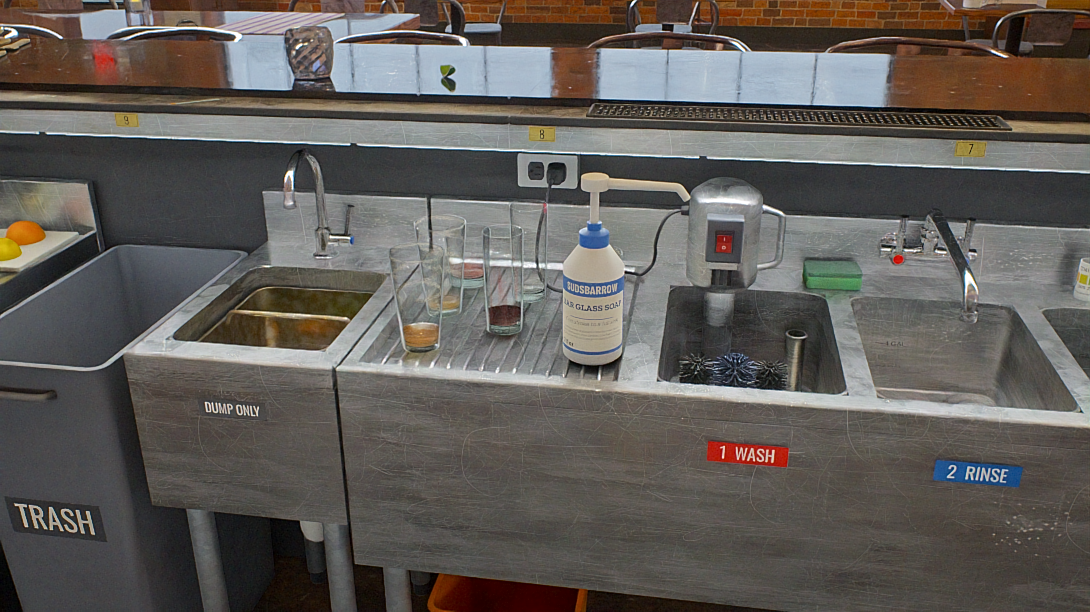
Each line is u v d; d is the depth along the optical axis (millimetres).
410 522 1472
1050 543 1301
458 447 1405
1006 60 1872
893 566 1356
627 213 1750
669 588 1436
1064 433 1235
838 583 1382
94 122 1594
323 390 1408
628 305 1629
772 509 1355
